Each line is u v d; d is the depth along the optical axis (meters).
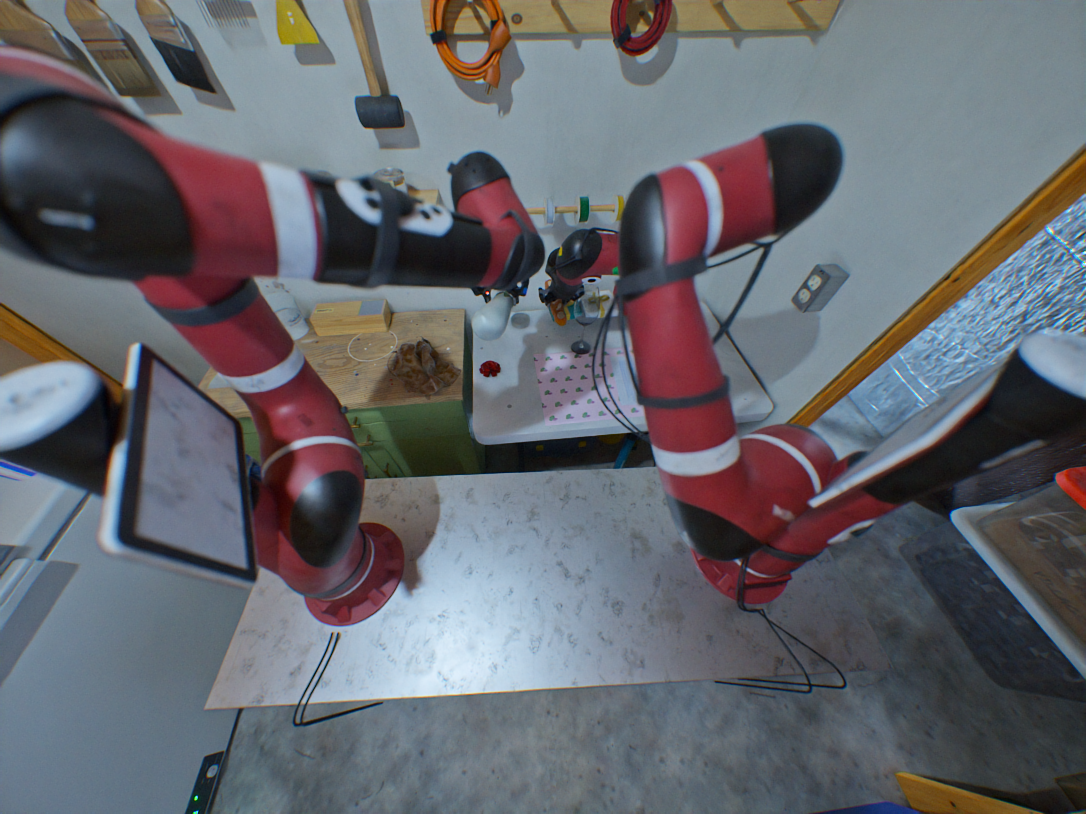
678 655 0.653
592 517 0.814
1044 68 0.492
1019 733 1.130
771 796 1.044
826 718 1.152
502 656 0.652
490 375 1.100
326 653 0.654
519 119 0.861
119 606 0.830
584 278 0.776
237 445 0.457
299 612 0.696
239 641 0.666
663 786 1.057
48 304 1.119
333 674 0.635
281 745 1.112
